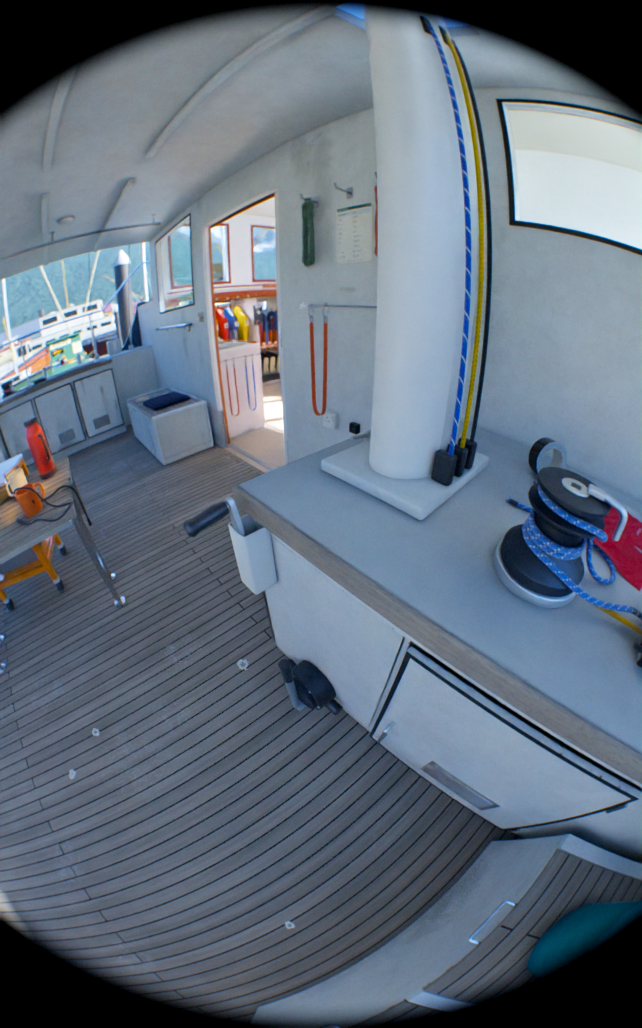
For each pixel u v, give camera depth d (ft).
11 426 7.615
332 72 0.981
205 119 1.797
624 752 0.698
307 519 2.141
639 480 2.264
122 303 18.631
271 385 15.623
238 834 2.172
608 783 0.804
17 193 1.473
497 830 1.966
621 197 1.756
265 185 3.780
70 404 9.087
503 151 1.411
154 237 7.494
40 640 3.863
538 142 1.967
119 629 4.301
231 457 8.936
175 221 6.224
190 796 2.478
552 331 2.406
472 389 1.990
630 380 1.967
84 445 10.350
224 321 12.556
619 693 0.951
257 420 10.470
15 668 3.307
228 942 0.940
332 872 1.834
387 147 1.010
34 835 1.315
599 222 2.572
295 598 2.761
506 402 3.216
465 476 2.421
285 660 2.610
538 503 1.407
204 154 2.918
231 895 1.513
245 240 10.173
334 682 3.021
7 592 4.565
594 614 1.370
